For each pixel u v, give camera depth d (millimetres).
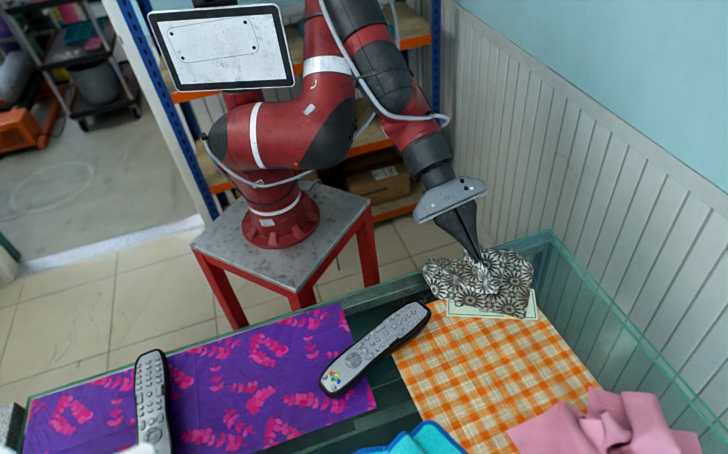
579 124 1296
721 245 969
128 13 1403
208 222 2467
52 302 2199
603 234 1332
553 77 1333
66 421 744
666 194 1071
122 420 737
